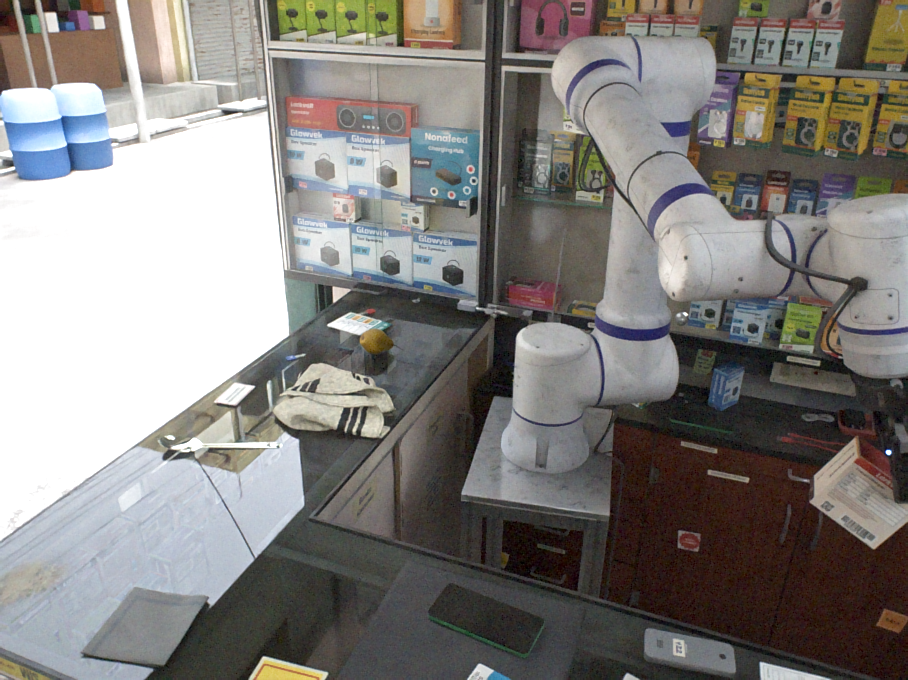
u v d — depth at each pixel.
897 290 0.812
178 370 4.311
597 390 1.559
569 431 1.598
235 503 1.359
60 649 1.061
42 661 1.042
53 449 3.585
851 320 0.854
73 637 1.080
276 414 1.612
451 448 2.061
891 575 1.862
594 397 1.570
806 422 1.951
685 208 0.960
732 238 0.905
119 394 4.050
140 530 1.290
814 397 2.007
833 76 1.565
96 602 1.141
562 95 1.317
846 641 1.985
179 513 1.332
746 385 2.064
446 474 2.059
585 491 1.556
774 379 1.980
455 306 2.131
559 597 1.165
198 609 1.117
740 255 0.901
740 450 1.877
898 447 0.852
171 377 4.247
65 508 1.340
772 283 0.922
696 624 2.145
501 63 1.808
